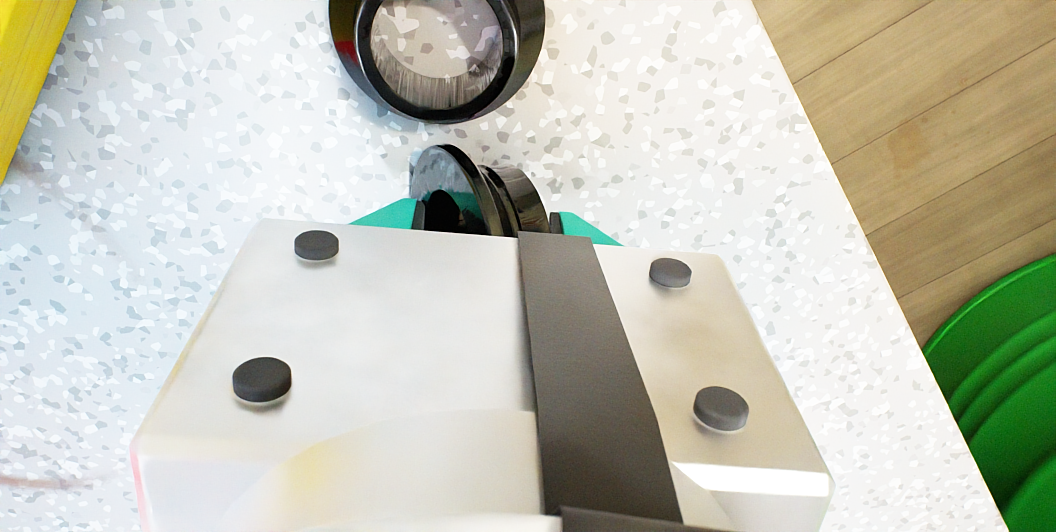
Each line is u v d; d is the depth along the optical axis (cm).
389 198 18.5
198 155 17.6
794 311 21.1
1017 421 122.7
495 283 11.3
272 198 18.3
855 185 125.3
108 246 18.6
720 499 8.6
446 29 16.6
